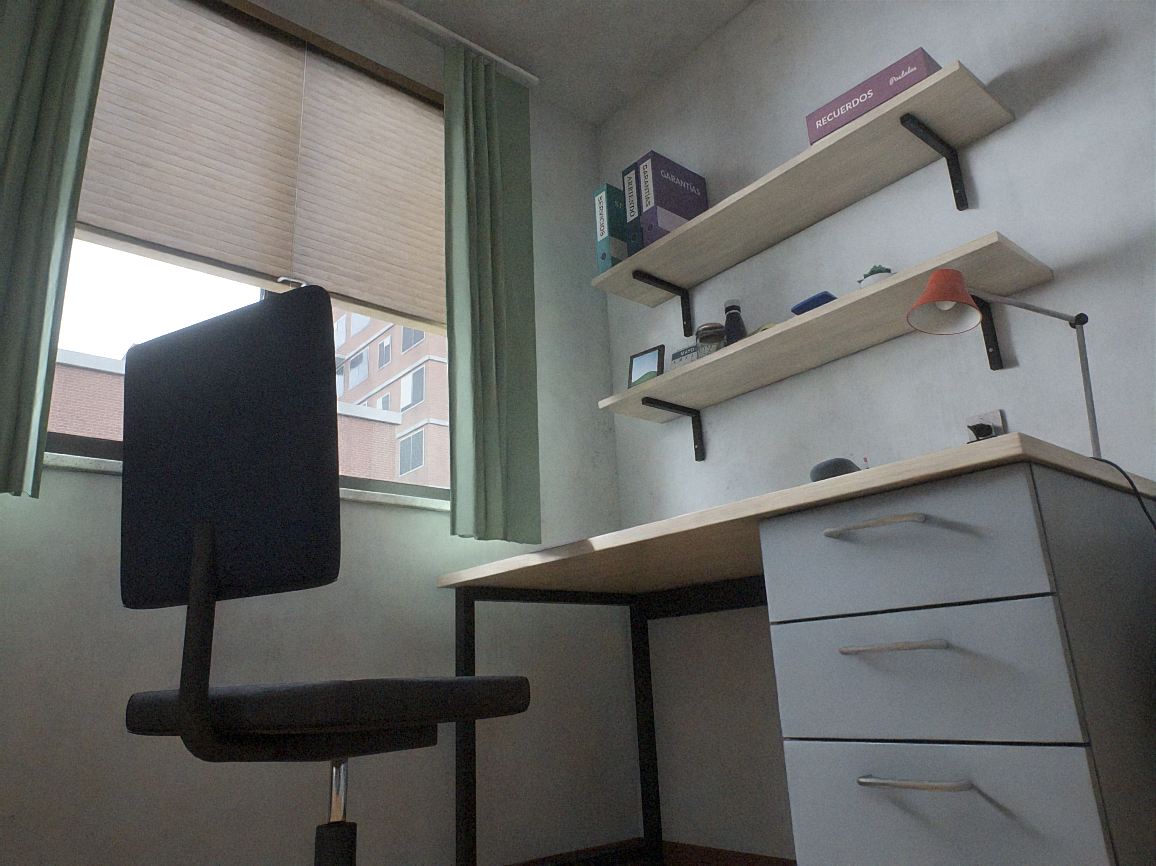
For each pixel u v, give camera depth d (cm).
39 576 150.6
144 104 184.0
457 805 179.7
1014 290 166.7
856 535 113.6
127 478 122.6
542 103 277.1
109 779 149.5
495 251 223.5
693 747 214.8
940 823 98.9
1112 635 101.7
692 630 221.3
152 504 118.3
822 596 116.2
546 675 217.8
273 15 208.3
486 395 209.5
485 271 218.5
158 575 115.8
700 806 210.0
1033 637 94.2
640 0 238.9
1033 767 92.1
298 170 205.5
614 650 235.3
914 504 107.8
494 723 203.9
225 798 160.9
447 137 227.6
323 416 107.1
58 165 154.7
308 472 105.4
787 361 198.6
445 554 207.3
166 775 155.4
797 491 119.2
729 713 207.6
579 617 230.1
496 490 201.9
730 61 244.8
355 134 215.9
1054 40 170.6
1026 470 98.0
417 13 226.9
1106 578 105.5
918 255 187.0
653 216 222.8
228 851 158.9
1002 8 180.6
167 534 115.7
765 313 219.1
